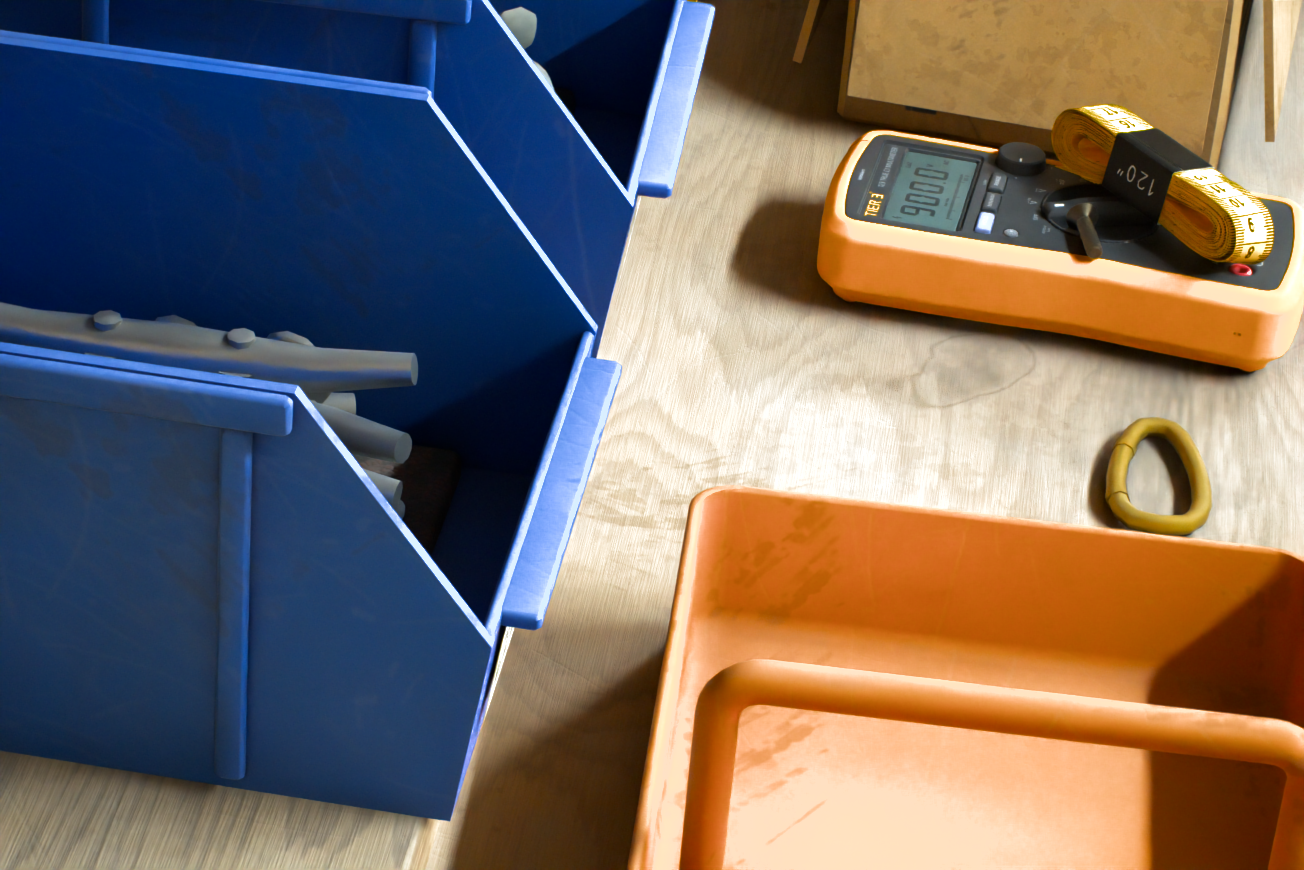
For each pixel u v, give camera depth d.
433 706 0.754
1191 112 1.475
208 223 0.847
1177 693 1.211
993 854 1.136
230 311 0.858
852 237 1.381
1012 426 1.346
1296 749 1.001
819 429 1.335
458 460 0.858
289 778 0.769
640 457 1.312
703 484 1.301
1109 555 1.197
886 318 1.402
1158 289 1.366
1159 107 1.477
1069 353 1.390
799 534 1.205
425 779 0.763
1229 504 1.313
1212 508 1.310
